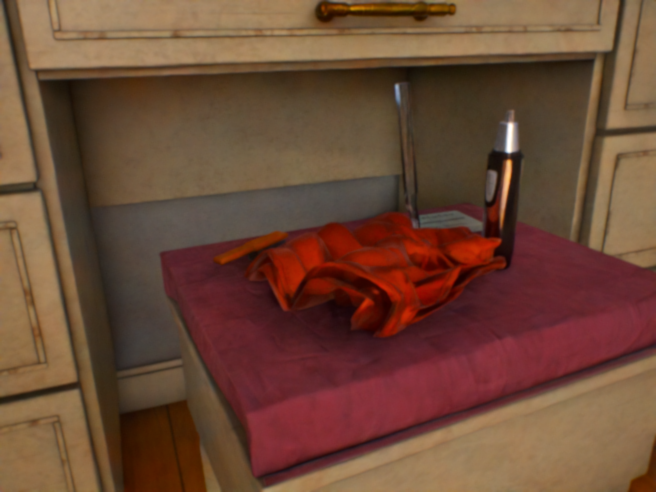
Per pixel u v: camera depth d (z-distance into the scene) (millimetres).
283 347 400
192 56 472
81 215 713
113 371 903
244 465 370
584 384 444
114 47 449
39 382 514
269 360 384
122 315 1043
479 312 445
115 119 892
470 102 875
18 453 528
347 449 366
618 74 638
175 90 910
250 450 340
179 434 1031
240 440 383
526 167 777
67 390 528
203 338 441
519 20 571
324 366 375
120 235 996
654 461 943
